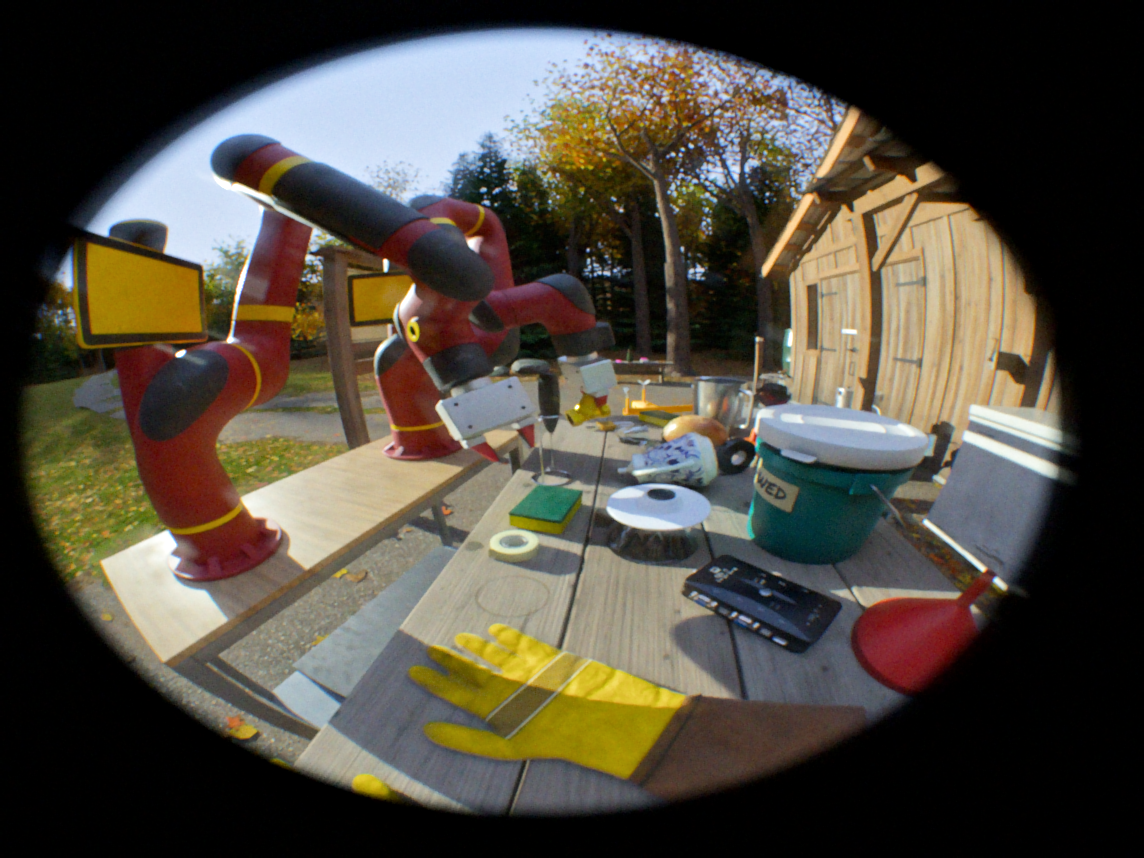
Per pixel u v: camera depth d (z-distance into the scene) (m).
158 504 0.294
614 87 3.990
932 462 1.654
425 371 0.742
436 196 0.589
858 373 1.425
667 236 6.052
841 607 0.214
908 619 0.159
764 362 8.332
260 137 0.220
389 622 0.760
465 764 0.121
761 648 0.212
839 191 1.083
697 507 0.382
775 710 0.132
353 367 1.609
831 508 0.285
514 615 0.295
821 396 3.423
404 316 0.431
